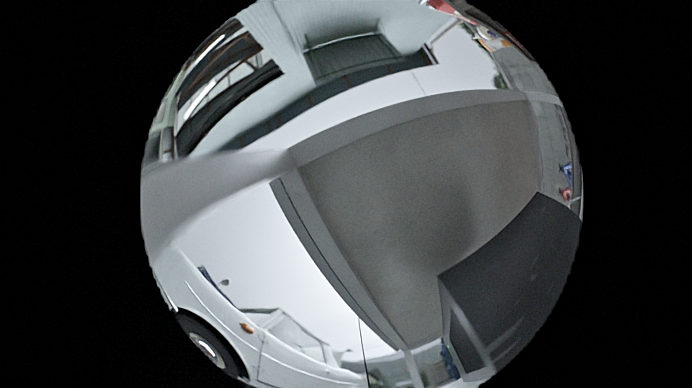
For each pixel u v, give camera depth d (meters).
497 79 8.432
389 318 0.533
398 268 0.458
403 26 1.059
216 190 0.089
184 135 1.865
